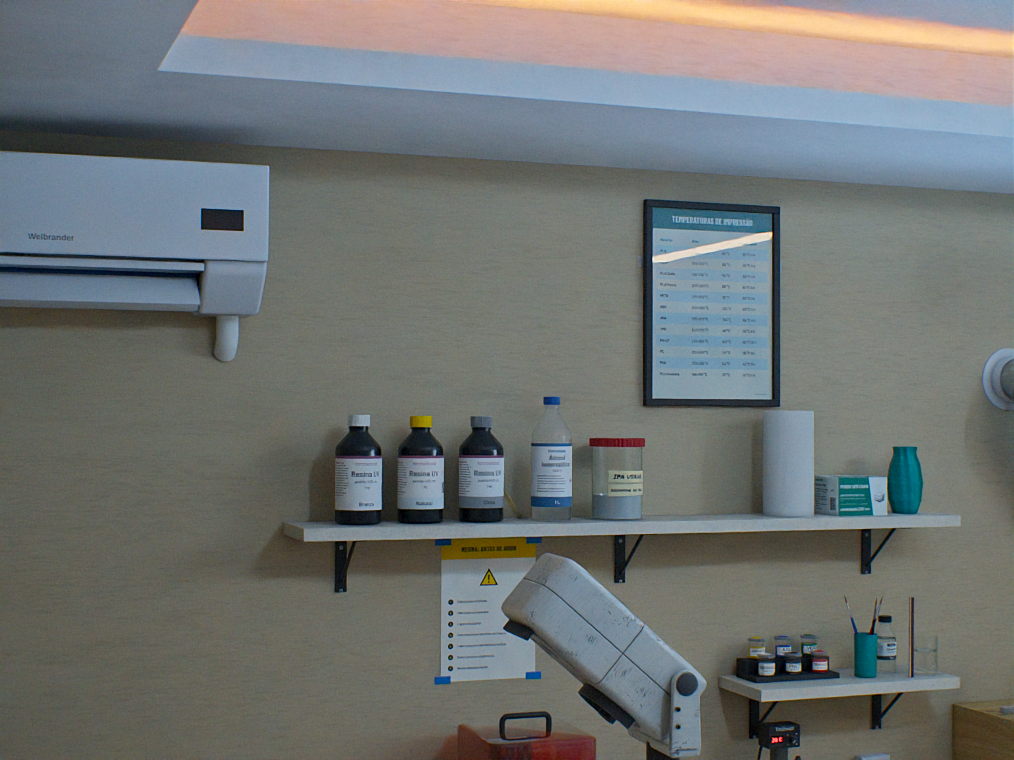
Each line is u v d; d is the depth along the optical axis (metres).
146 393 3.077
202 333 3.116
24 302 2.891
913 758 3.649
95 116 2.856
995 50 3.150
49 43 2.292
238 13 2.680
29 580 2.995
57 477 3.016
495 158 3.314
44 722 2.998
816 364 3.582
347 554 3.206
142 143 3.083
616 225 3.421
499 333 3.326
